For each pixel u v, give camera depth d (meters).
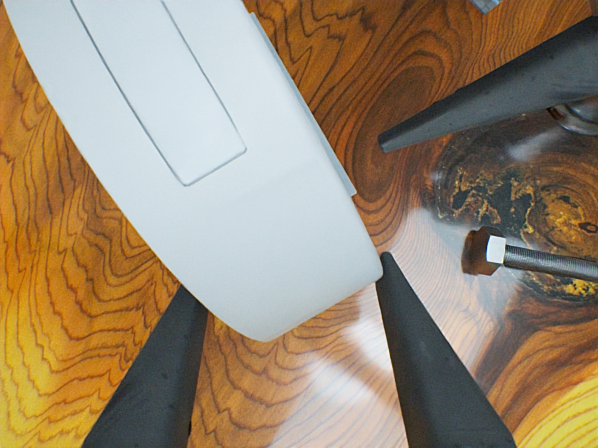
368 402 0.433
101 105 0.096
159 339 0.120
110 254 0.460
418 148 0.459
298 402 0.436
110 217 0.464
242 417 0.437
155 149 0.097
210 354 0.445
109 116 0.096
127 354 0.448
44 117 0.480
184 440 0.113
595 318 0.433
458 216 0.450
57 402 0.446
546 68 0.142
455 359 0.118
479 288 0.441
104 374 0.447
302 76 0.473
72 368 0.449
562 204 0.447
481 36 0.470
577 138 0.453
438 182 0.454
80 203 0.467
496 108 0.148
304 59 0.475
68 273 0.460
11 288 0.460
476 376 0.432
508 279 0.441
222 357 0.444
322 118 0.467
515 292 0.439
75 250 0.462
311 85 0.471
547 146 0.454
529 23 0.469
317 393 0.436
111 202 0.466
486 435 0.101
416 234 0.449
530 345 0.433
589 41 0.138
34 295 0.459
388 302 0.142
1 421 0.446
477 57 0.467
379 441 0.429
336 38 0.476
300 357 0.441
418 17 0.475
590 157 0.451
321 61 0.474
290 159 0.101
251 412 0.437
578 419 0.424
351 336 0.441
